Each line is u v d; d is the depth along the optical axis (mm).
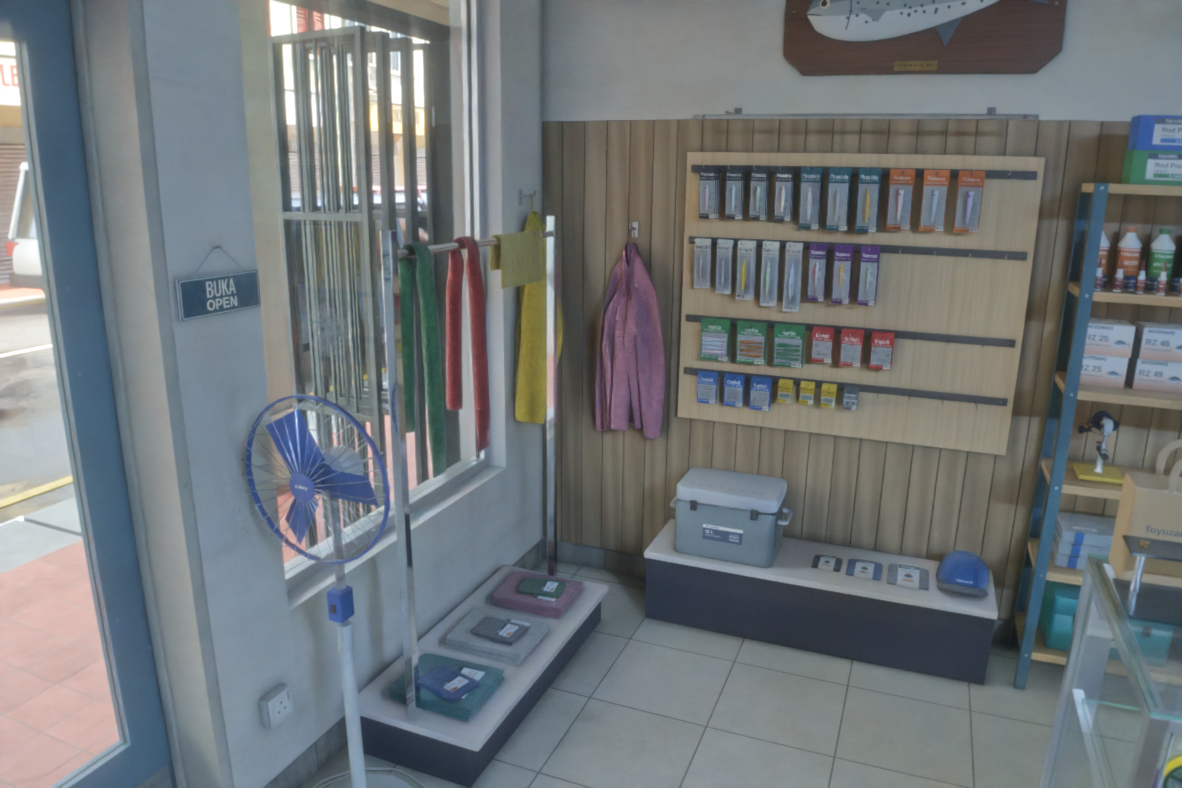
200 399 1834
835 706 2692
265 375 2017
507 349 3211
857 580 2924
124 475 1850
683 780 2351
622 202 3225
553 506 3127
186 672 1951
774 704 2703
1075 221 2629
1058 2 2507
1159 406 2418
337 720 2430
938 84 2712
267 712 2104
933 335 2877
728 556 3055
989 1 2569
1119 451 2757
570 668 2900
